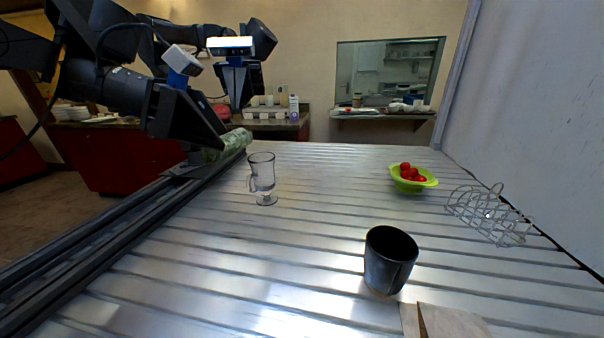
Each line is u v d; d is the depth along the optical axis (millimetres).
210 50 377
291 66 1852
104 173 2039
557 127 426
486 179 619
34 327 292
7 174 2471
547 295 315
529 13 513
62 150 2876
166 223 507
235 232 470
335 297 325
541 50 469
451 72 800
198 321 309
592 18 377
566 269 355
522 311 296
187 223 504
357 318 296
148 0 1800
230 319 300
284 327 288
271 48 461
